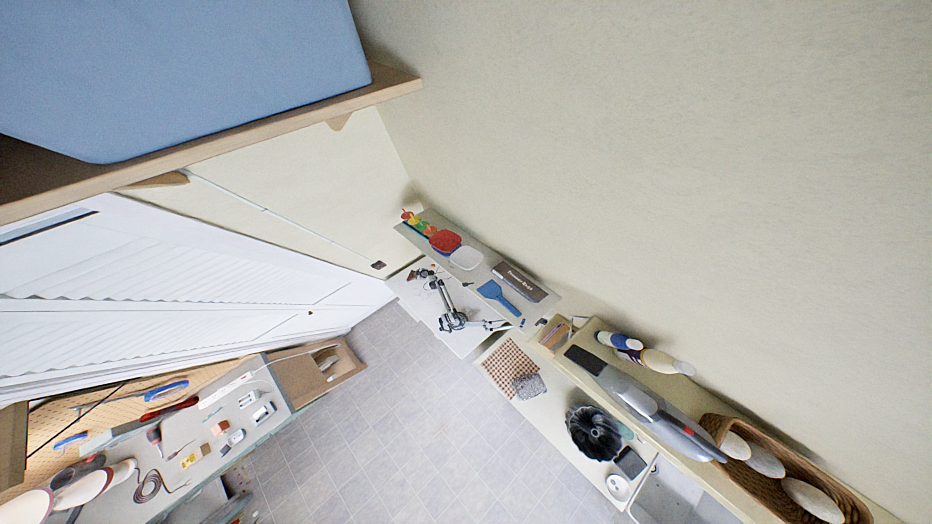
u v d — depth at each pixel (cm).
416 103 40.7
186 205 45.2
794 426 40.8
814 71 12.2
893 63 10.7
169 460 95.7
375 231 97.8
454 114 35.9
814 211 16.6
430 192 78.6
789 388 33.7
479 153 39.8
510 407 168.7
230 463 106.8
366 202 78.8
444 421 164.9
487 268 78.3
